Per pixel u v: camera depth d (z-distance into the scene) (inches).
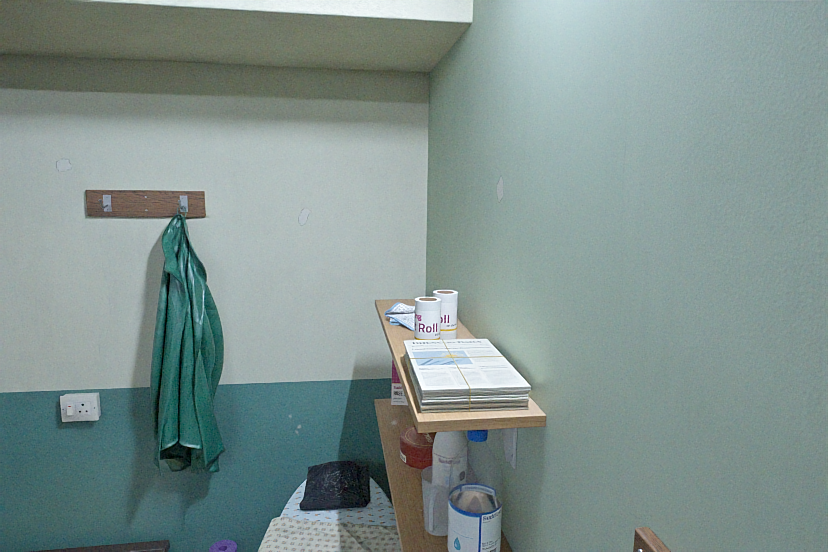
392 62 62.66
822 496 13.51
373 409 73.91
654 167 20.47
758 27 15.42
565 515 28.69
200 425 63.95
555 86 29.52
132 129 64.36
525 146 34.21
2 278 64.84
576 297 27.17
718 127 17.05
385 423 56.88
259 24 48.34
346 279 70.68
